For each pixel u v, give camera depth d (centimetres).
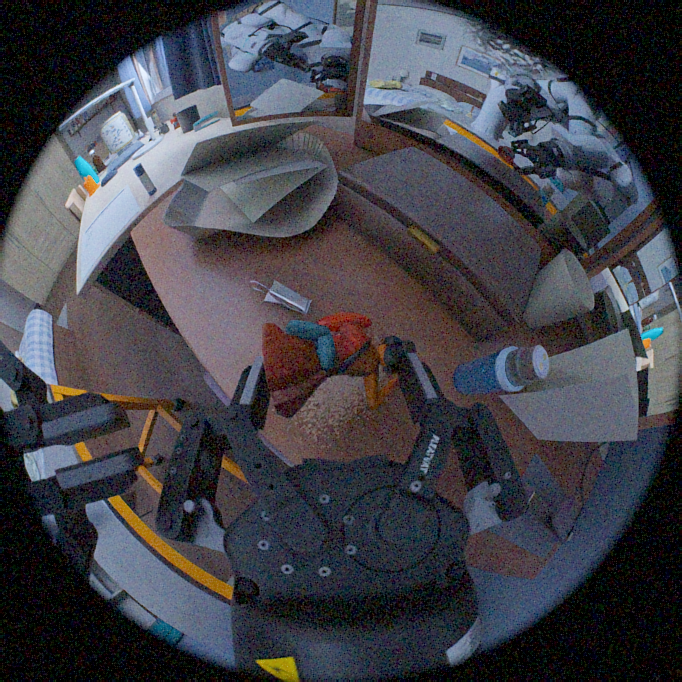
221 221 22.2
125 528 11.6
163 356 88.8
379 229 19.1
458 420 8.5
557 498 13.3
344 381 17.8
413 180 16.5
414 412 10.5
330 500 5.7
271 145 22.5
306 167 18.1
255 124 35.8
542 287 16.1
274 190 20.2
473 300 16.2
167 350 89.8
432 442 6.8
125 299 36.1
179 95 18.7
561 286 13.2
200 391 85.9
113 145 33.2
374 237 20.6
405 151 18.5
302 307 18.8
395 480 6.2
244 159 18.8
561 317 14.9
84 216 28.8
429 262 17.4
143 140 45.8
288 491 5.4
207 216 22.5
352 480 6.3
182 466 5.8
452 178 17.5
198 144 10.6
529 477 15.0
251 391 9.6
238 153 20.0
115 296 33.4
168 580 9.4
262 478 5.7
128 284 34.7
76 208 26.2
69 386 59.5
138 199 27.6
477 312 16.7
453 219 15.3
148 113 52.9
